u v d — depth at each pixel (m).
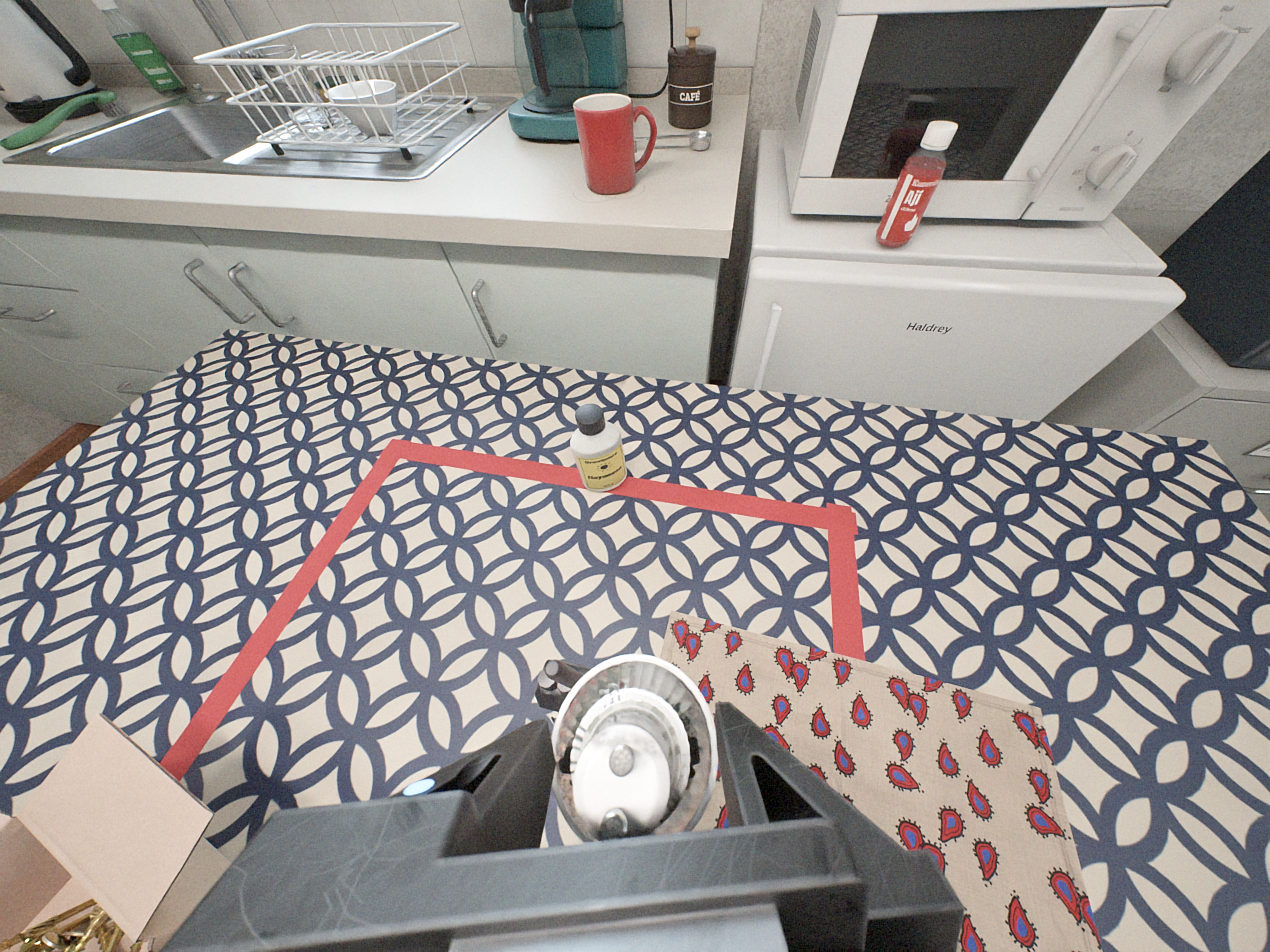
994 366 0.612
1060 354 0.578
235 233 0.674
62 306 0.917
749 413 0.596
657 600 0.442
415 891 0.050
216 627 0.441
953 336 0.583
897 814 0.334
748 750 0.092
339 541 0.496
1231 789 0.338
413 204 0.585
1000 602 0.430
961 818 0.332
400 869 0.053
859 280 0.541
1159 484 0.506
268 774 0.364
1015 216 0.570
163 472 0.567
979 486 0.512
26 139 0.780
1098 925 0.297
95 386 1.210
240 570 0.478
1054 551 0.460
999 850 0.320
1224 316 0.617
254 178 0.659
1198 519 0.477
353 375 0.672
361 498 0.531
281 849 0.056
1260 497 0.751
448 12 0.823
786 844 0.052
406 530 0.502
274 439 0.596
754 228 0.617
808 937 0.051
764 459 0.547
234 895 0.052
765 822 0.077
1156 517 0.480
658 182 0.603
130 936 0.248
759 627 0.423
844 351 0.635
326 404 0.635
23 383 1.274
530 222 0.548
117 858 0.265
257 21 0.888
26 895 0.304
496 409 0.617
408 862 0.053
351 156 0.716
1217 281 0.631
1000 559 0.457
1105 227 0.581
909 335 0.593
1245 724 0.363
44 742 0.385
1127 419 0.681
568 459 0.557
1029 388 0.634
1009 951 0.291
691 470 0.540
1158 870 0.313
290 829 0.059
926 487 0.514
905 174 0.499
